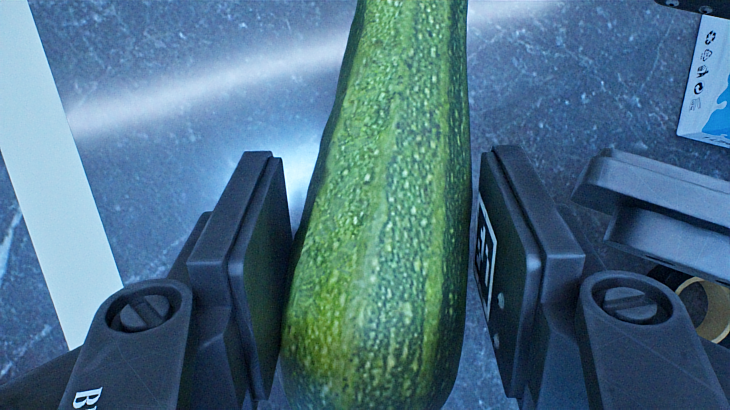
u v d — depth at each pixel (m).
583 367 0.063
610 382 0.055
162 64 0.303
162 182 0.305
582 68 0.330
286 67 0.310
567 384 0.071
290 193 0.312
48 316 0.300
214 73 0.306
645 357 0.058
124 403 0.055
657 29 0.334
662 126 0.336
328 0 0.312
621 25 0.332
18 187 0.296
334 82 0.313
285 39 0.310
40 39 0.296
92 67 0.299
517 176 0.091
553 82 0.328
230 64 0.307
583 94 0.330
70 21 0.297
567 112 0.329
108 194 0.302
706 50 0.325
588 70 0.330
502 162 0.096
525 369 0.083
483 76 0.323
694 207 0.083
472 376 0.327
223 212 0.084
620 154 0.088
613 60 0.332
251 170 0.096
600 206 0.109
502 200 0.088
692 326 0.062
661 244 0.091
